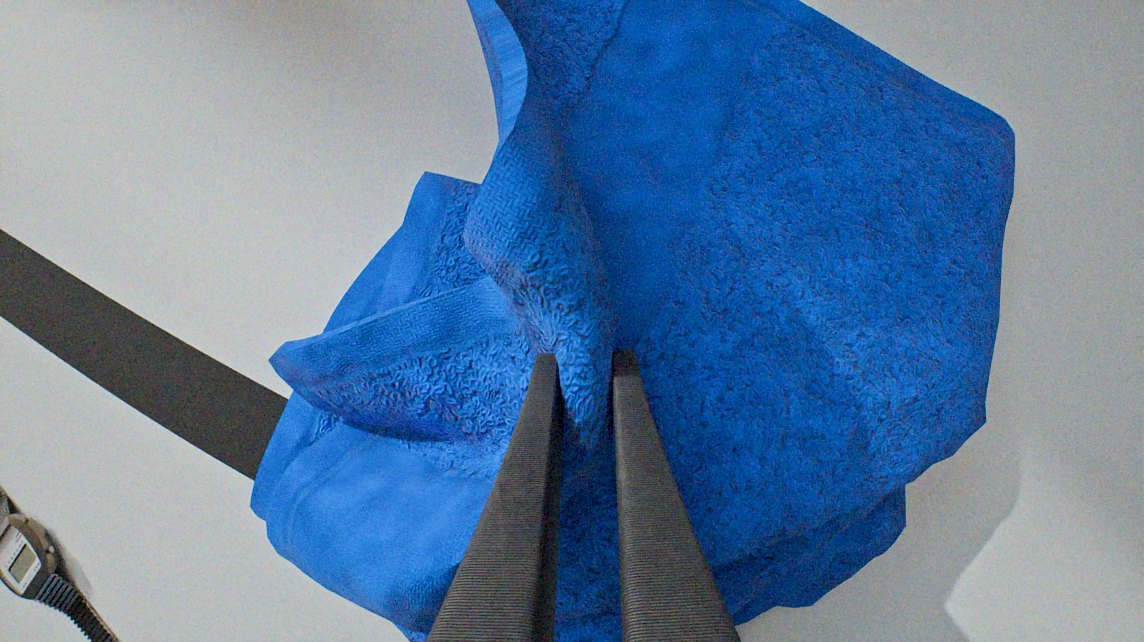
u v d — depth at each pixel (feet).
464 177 0.562
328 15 0.568
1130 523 0.546
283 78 0.567
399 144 0.564
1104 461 0.548
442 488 0.402
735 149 0.524
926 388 0.454
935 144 0.517
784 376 0.441
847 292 0.478
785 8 0.543
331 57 0.567
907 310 0.476
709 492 0.424
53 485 0.562
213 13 0.570
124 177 0.567
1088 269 0.553
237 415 0.560
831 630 0.549
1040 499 0.549
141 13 0.572
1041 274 0.554
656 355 0.447
